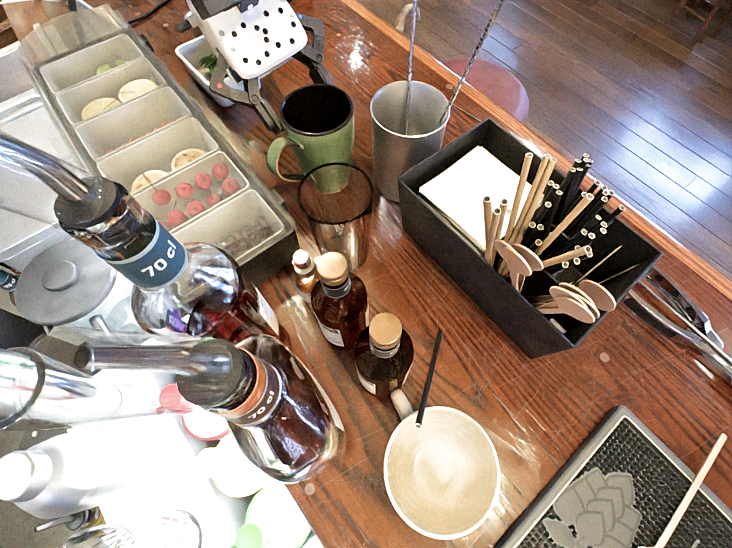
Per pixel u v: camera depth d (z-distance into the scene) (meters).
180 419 0.582
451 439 0.380
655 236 0.517
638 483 0.374
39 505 0.360
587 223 0.371
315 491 0.369
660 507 0.365
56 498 0.368
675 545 0.351
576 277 0.480
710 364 0.437
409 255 0.494
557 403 0.413
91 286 0.571
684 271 0.493
